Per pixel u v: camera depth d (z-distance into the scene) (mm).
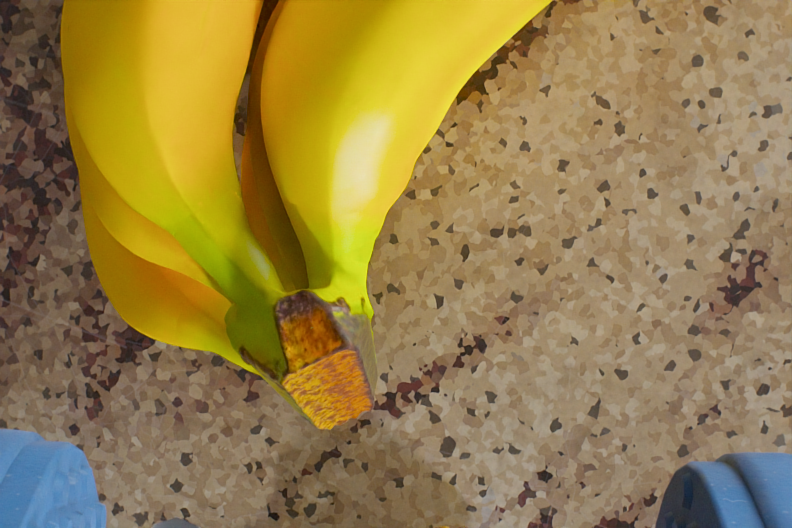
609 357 337
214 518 345
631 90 330
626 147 331
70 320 342
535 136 332
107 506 346
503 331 337
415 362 339
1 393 345
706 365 336
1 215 340
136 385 343
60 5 334
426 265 336
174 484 345
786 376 335
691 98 329
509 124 332
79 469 116
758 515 103
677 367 336
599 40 329
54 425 345
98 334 342
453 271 336
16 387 344
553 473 340
